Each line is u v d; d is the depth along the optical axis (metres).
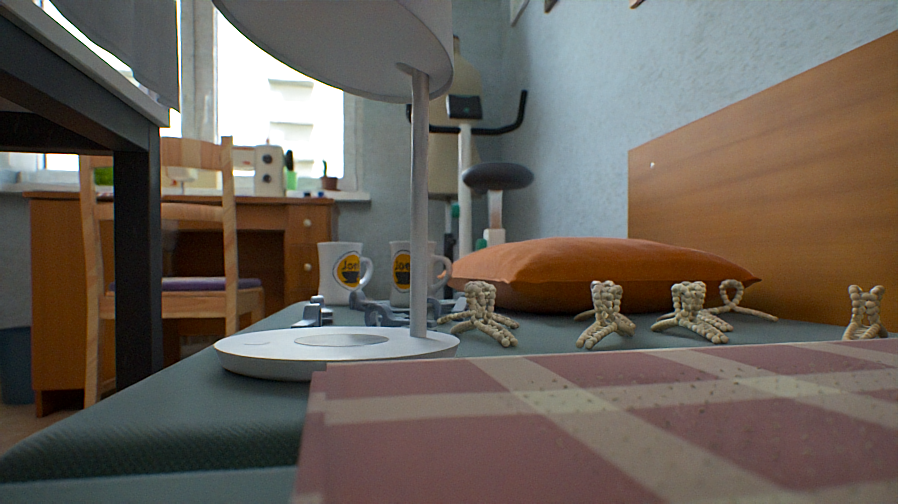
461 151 1.969
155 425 0.251
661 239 1.145
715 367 0.301
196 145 1.378
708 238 0.985
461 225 1.966
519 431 0.186
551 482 0.141
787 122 0.796
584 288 0.754
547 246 0.790
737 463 0.159
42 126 0.653
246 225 1.896
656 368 0.298
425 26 0.359
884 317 0.646
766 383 0.266
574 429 0.188
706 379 0.274
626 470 0.152
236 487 0.180
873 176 0.660
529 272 0.726
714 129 0.966
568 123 1.731
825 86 0.730
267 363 0.336
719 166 0.953
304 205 1.893
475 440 0.174
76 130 0.570
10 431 1.634
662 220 1.141
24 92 0.446
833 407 0.221
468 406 0.218
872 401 0.231
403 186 2.530
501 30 2.599
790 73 0.815
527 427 0.191
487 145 2.597
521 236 2.271
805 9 0.787
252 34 0.461
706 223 0.991
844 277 0.701
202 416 0.265
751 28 0.898
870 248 0.664
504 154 2.551
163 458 0.232
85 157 1.338
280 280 2.287
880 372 0.292
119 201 0.671
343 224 2.486
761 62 0.875
